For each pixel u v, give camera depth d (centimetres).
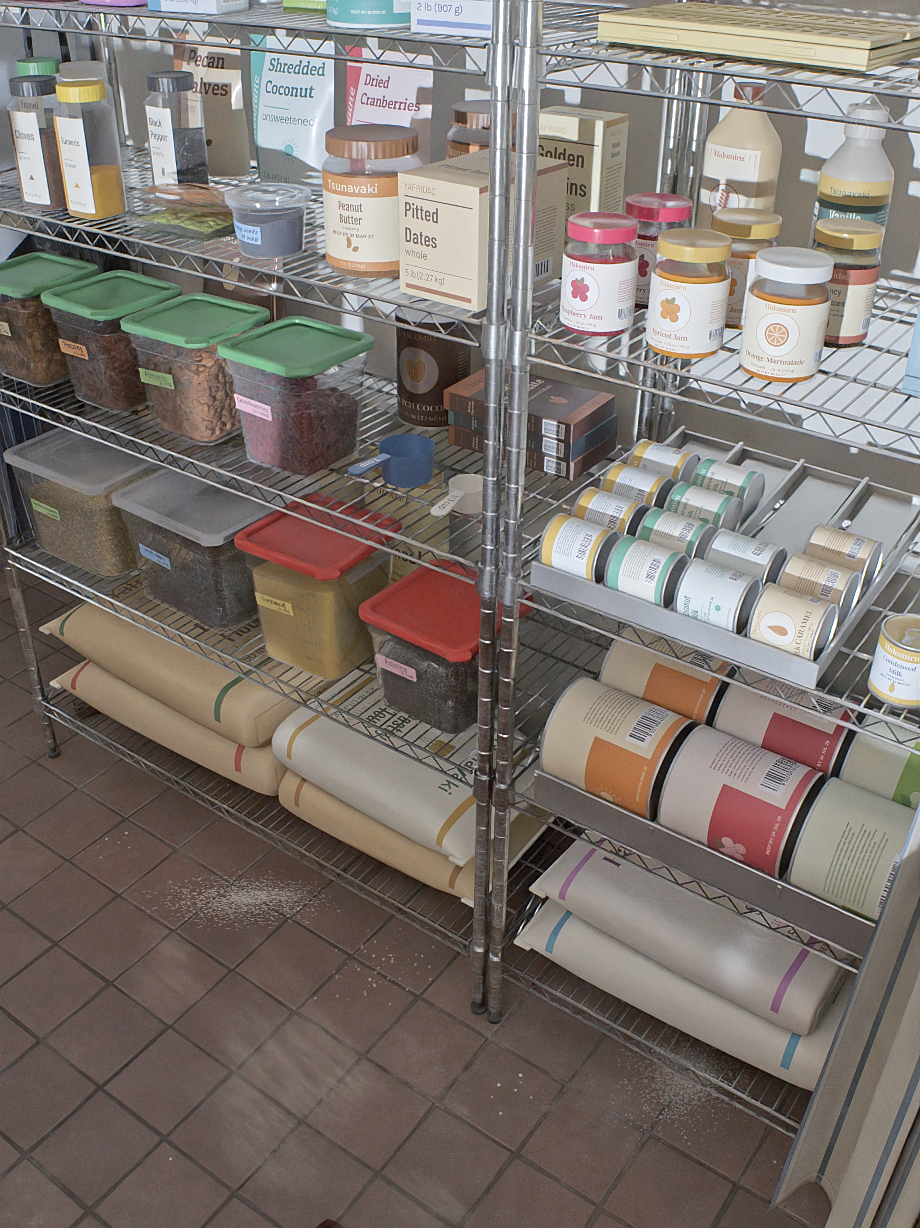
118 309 189.0
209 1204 178.0
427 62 171.9
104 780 260.6
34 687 255.8
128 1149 185.6
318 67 183.9
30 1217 175.5
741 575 139.8
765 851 150.8
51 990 212.0
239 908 229.4
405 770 206.7
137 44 222.9
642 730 160.9
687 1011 179.5
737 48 114.6
